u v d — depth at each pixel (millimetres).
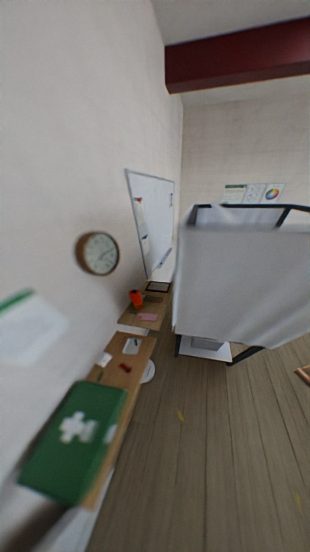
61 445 485
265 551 729
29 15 312
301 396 1270
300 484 892
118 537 763
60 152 425
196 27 819
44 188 401
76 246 526
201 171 2005
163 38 875
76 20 403
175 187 1935
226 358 1376
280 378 1393
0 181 315
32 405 484
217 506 834
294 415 1164
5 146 313
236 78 990
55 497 403
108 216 691
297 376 1406
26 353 432
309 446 1023
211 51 904
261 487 885
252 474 926
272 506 832
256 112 1528
